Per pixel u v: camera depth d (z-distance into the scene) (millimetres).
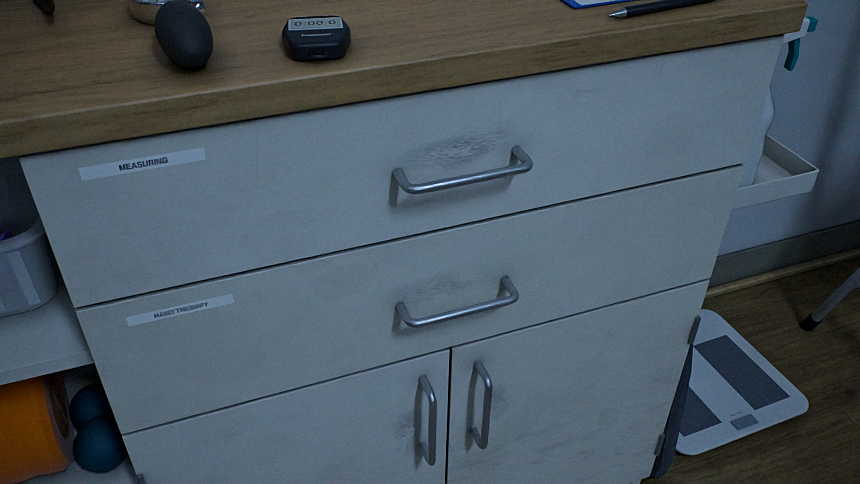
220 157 657
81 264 668
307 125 669
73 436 949
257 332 787
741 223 1705
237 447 877
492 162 769
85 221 646
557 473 1170
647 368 1091
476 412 1004
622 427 1161
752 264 1795
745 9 769
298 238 736
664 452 1298
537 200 821
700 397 1499
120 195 644
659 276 976
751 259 1782
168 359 765
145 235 674
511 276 876
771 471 1398
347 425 924
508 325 925
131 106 595
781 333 1689
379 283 809
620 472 1241
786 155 1079
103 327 715
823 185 1733
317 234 742
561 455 1144
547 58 710
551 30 719
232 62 654
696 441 1413
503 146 762
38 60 653
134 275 694
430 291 843
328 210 730
